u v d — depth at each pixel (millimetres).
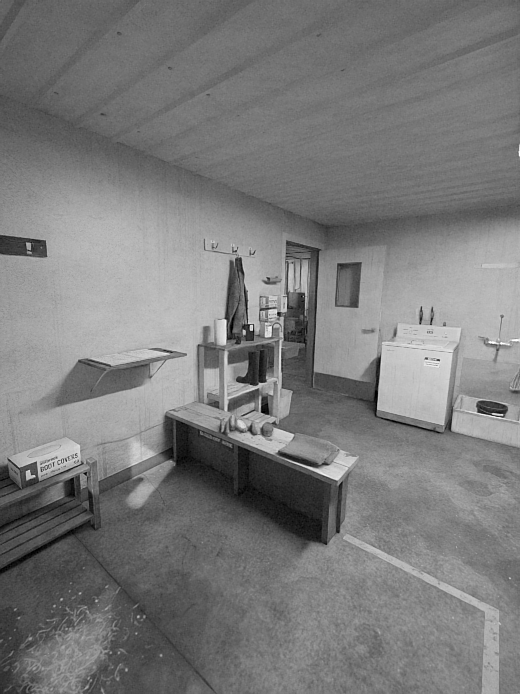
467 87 1433
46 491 1951
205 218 2724
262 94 1539
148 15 1107
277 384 3362
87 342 2048
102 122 1820
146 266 2325
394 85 1456
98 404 2152
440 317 3807
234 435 2187
